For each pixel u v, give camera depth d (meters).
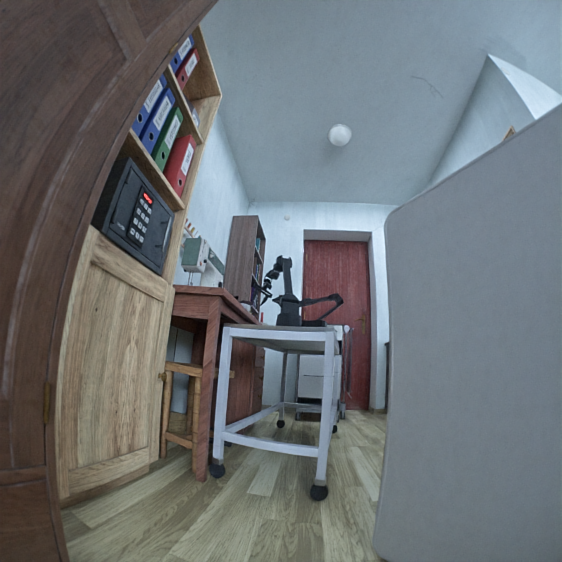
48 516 0.142
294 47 1.493
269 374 2.673
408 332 0.517
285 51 1.530
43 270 0.230
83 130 0.275
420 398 0.439
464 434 0.318
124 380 0.644
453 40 1.092
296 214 3.290
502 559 0.114
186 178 1.152
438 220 0.491
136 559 0.273
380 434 1.564
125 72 0.333
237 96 1.945
